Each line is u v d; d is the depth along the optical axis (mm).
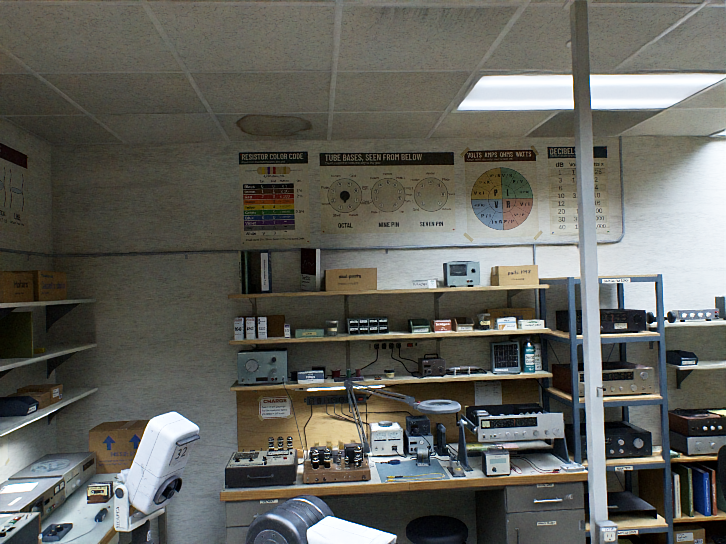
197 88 2740
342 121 3366
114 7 1947
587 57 1971
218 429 3699
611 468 3361
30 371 3327
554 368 3719
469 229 3840
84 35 2146
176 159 3720
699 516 3603
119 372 3664
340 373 3761
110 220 3682
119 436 3373
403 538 3765
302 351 3747
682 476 3660
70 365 3644
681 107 3301
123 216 3688
